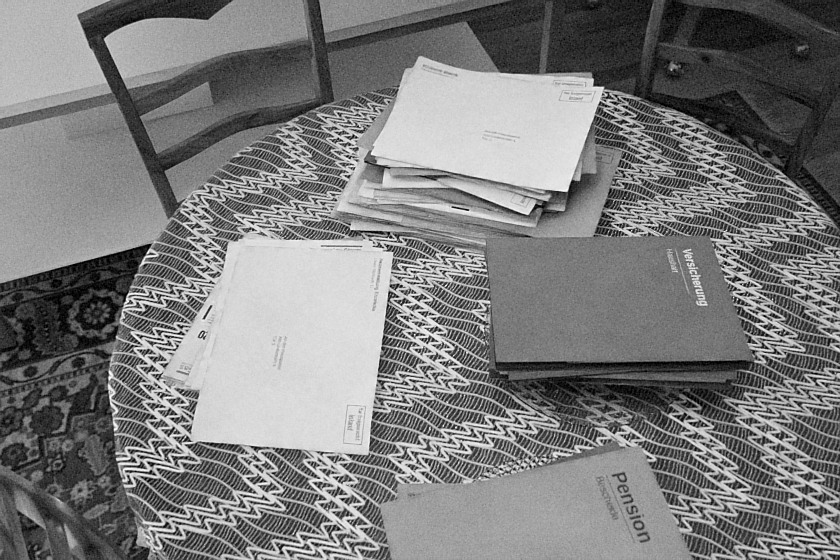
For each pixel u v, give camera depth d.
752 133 1.959
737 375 1.358
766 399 1.329
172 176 2.472
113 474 2.162
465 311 1.445
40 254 2.306
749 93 2.977
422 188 1.500
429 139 1.512
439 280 1.485
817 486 1.241
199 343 1.408
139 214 2.385
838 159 2.777
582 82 1.556
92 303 2.488
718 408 1.322
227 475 1.275
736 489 1.242
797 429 1.299
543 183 1.426
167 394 1.361
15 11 1.723
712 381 1.234
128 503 2.114
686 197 1.588
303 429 1.296
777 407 1.321
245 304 1.433
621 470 1.180
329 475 1.270
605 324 1.247
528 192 1.440
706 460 1.272
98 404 2.285
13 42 1.766
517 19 3.264
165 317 1.451
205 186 1.627
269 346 1.381
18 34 1.758
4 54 1.778
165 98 1.718
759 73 1.880
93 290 2.517
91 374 2.342
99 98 1.938
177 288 1.486
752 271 1.482
